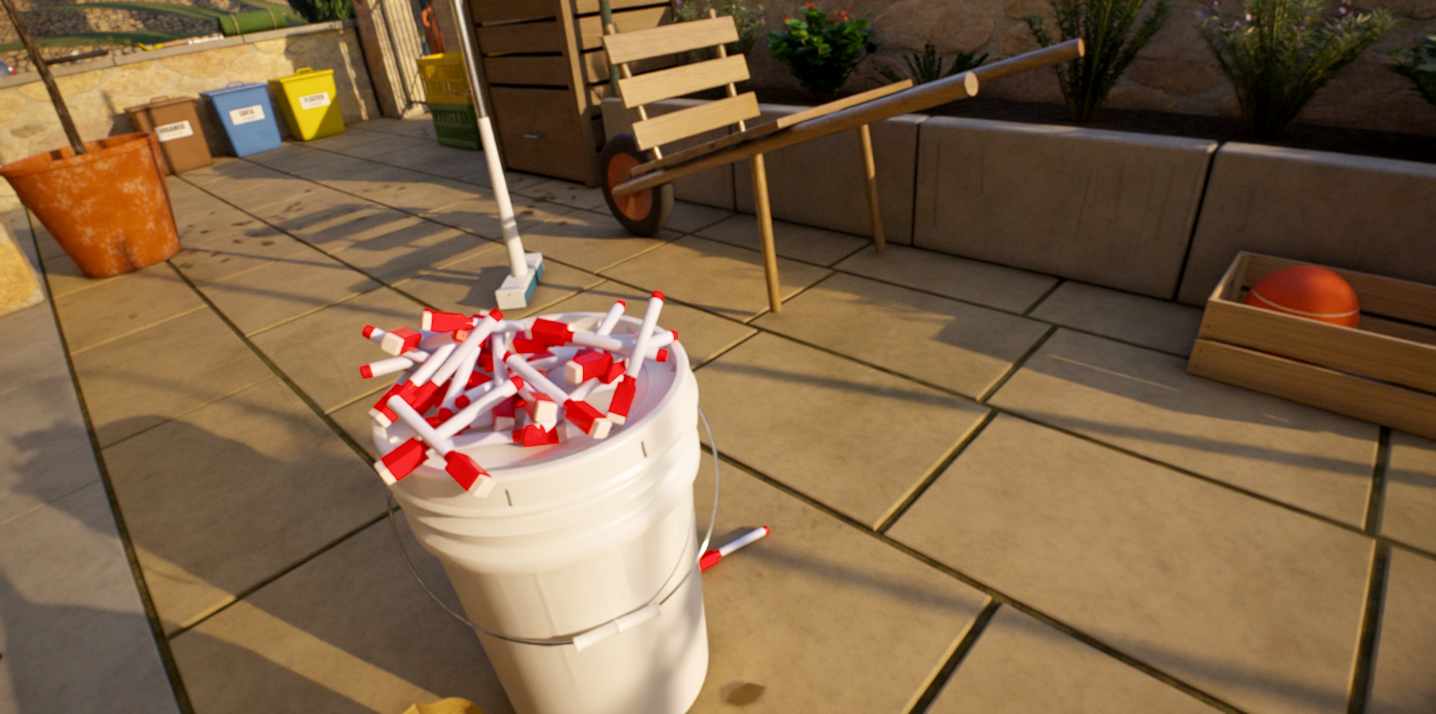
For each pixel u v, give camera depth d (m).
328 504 1.200
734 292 1.839
